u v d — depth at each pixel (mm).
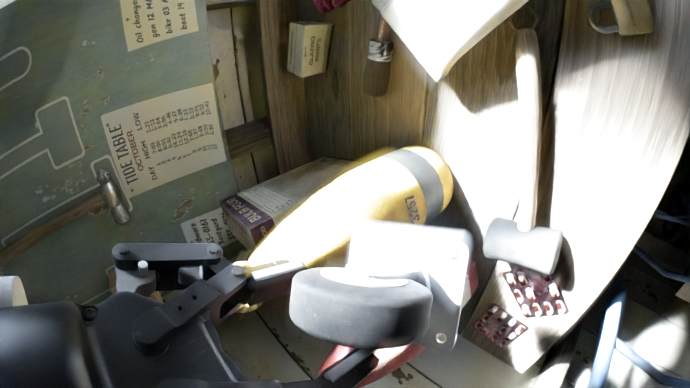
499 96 279
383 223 279
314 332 107
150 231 394
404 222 297
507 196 320
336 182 301
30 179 190
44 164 208
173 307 83
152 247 104
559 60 216
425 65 287
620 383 398
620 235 226
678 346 407
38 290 212
